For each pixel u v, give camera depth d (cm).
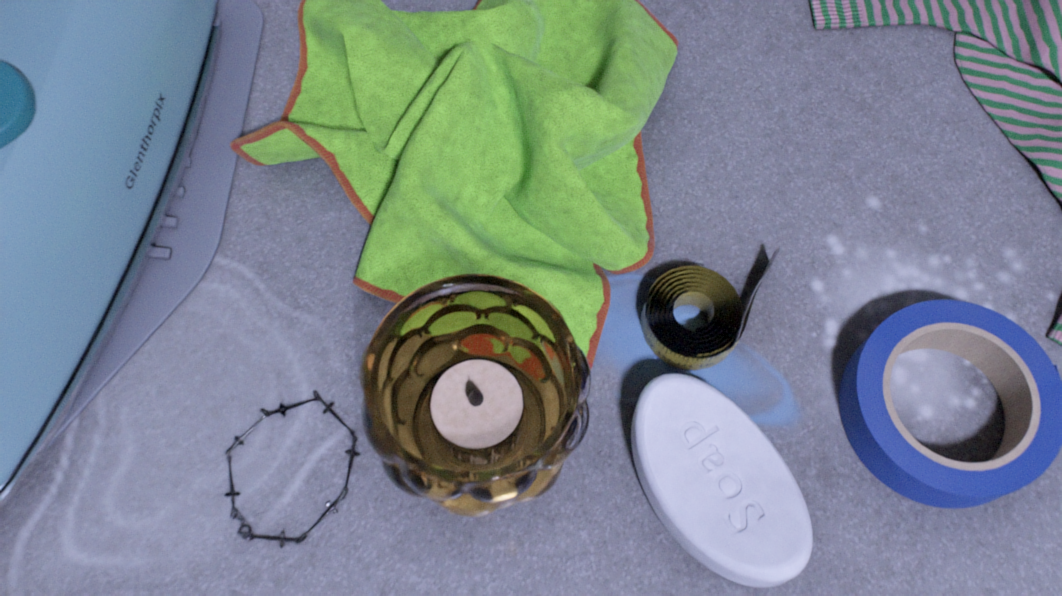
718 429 40.7
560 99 42.6
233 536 41.6
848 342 45.0
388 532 41.7
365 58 46.3
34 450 41.5
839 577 41.1
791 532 38.6
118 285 44.3
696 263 46.4
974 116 49.5
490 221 46.7
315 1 48.0
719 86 50.1
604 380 44.2
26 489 42.3
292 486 42.4
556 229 44.7
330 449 43.0
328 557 41.3
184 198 47.2
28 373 40.0
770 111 49.5
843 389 43.4
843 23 51.2
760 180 48.1
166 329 45.0
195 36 47.2
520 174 47.2
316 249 46.5
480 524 41.8
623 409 43.7
